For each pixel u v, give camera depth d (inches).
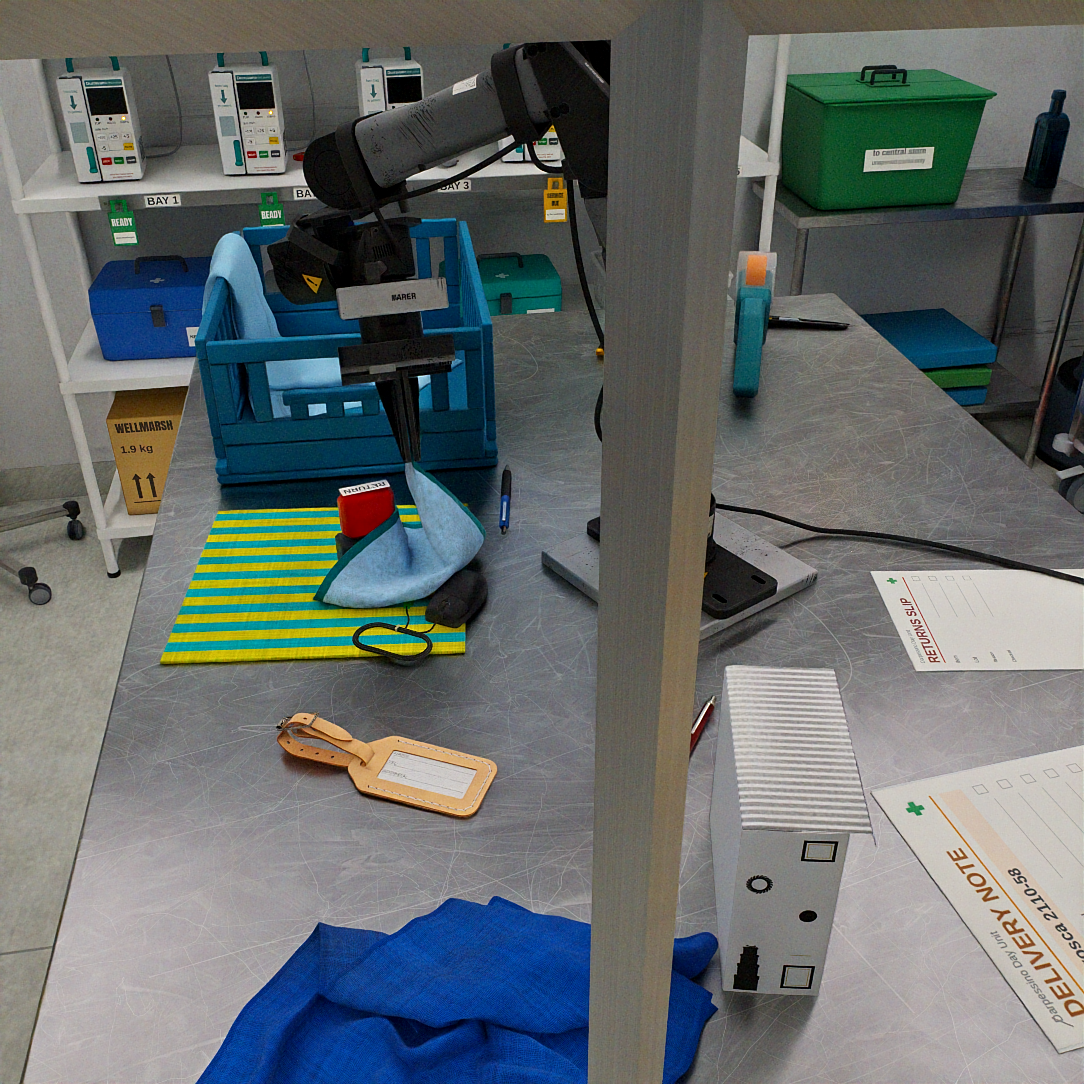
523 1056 24.29
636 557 2.79
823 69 111.42
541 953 26.06
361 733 34.06
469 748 33.47
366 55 93.34
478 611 39.38
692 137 2.21
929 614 38.99
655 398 2.54
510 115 33.74
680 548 2.77
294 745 33.50
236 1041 25.31
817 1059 24.91
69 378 97.70
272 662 37.01
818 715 26.54
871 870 29.44
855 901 28.59
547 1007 25.16
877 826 30.74
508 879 29.26
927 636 37.93
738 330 53.92
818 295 66.09
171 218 108.49
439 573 38.88
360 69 91.52
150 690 35.84
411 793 31.73
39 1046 25.29
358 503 39.65
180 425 52.10
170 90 102.59
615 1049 3.87
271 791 32.01
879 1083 24.43
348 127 36.11
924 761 32.88
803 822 23.67
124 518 107.12
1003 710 34.77
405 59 94.36
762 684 27.52
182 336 100.65
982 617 38.82
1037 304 129.51
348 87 104.98
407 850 30.12
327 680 36.21
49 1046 25.29
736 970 25.98
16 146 102.89
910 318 123.43
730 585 38.96
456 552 38.96
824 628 38.41
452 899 28.40
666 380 2.50
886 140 102.54
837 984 26.53
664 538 2.71
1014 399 120.57
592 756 33.15
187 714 34.84
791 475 47.58
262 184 92.49
